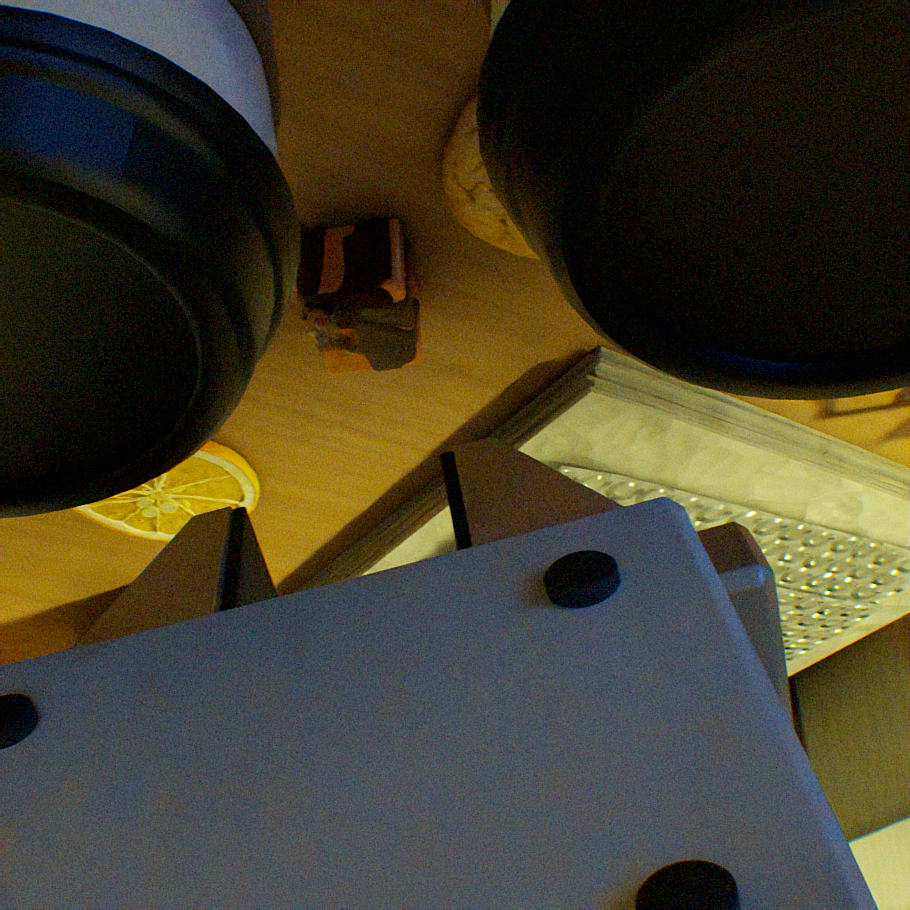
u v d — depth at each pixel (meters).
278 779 0.095
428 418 0.335
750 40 0.095
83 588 0.402
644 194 0.112
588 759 0.089
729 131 0.106
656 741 0.089
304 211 0.265
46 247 0.111
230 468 0.340
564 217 0.111
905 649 0.460
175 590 0.165
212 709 0.105
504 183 0.119
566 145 0.105
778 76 0.100
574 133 0.104
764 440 0.339
